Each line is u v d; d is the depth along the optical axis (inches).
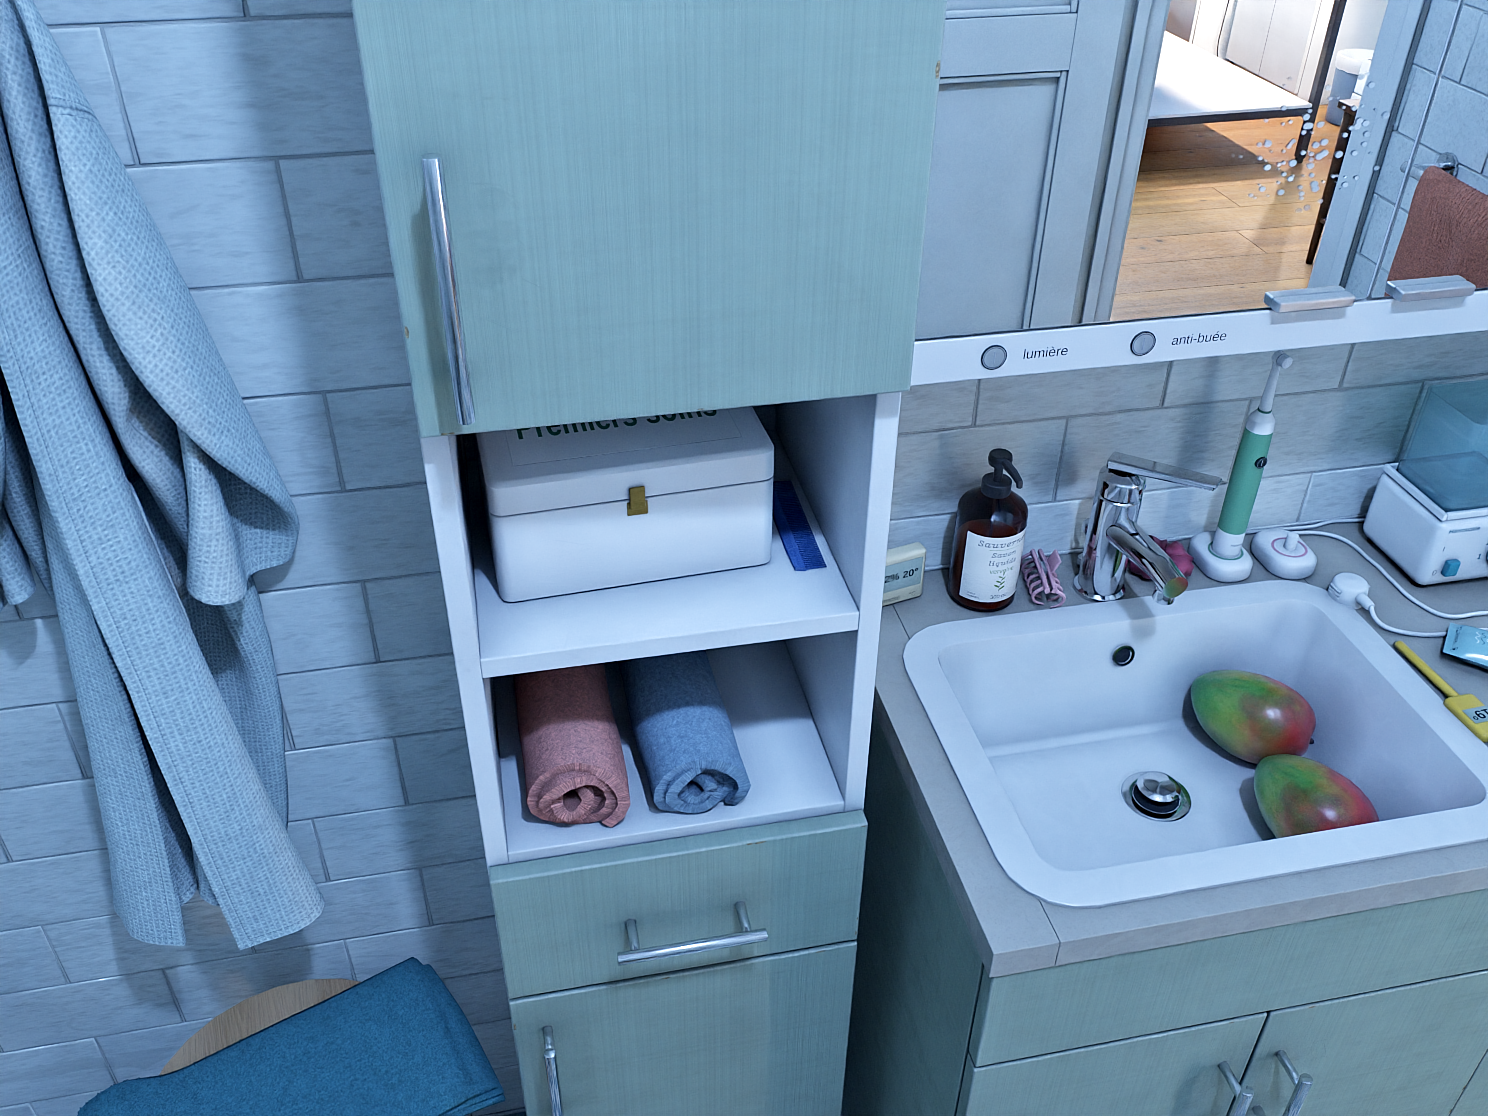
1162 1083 45.21
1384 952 43.23
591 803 42.38
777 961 46.95
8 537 41.60
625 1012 46.82
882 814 49.99
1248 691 50.02
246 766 46.21
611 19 27.19
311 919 50.17
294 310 42.26
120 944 57.05
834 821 43.82
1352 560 54.91
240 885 47.81
